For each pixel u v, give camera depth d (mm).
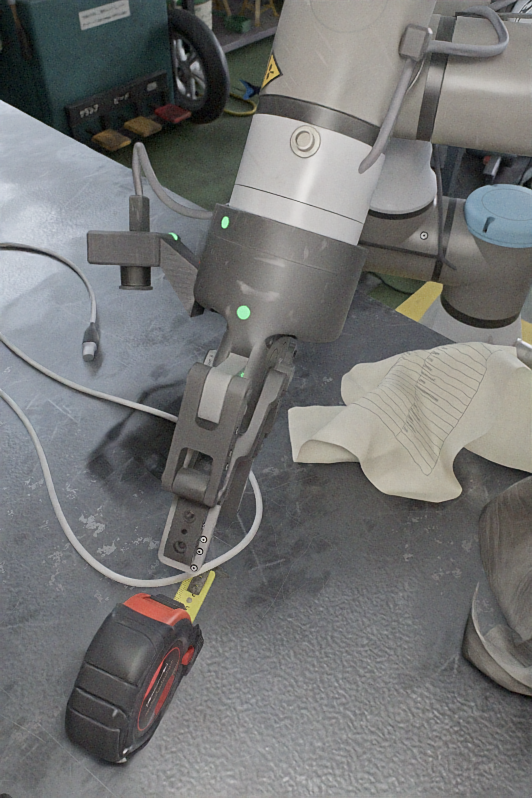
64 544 409
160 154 2499
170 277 315
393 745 335
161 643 300
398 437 433
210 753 331
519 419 427
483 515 424
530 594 361
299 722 341
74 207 671
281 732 338
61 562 401
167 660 319
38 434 468
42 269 600
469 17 346
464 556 408
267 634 373
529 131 342
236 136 2610
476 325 723
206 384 264
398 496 438
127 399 493
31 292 577
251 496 436
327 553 408
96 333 529
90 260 316
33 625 374
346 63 266
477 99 338
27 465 450
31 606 381
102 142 2249
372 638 372
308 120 273
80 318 555
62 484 440
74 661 360
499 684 332
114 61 2279
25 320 552
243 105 2803
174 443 274
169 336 541
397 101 274
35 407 486
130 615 307
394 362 496
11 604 382
